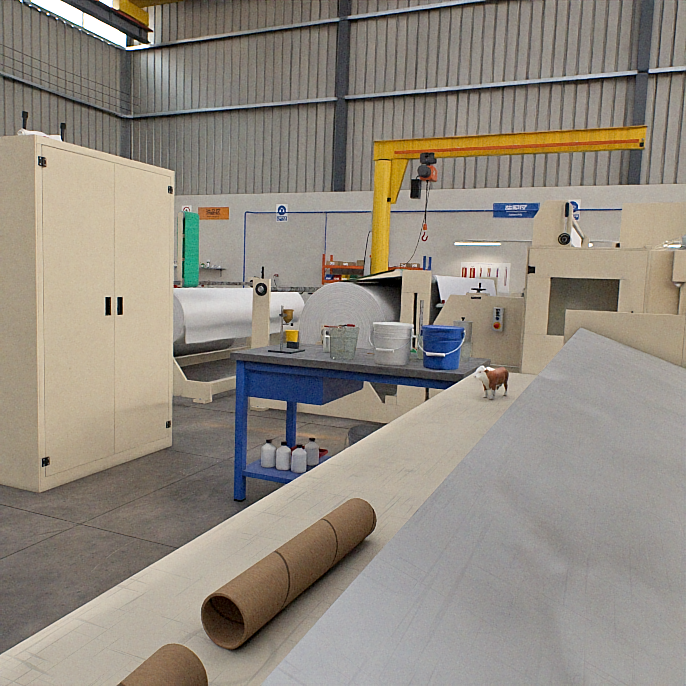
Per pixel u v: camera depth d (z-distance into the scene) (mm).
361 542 658
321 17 13963
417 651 241
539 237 4826
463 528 355
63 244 3595
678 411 1052
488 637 265
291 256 14525
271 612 481
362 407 5566
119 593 536
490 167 12761
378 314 5700
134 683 355
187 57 15433
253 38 14673
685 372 1804
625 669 278
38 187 3414
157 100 15884
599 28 11779
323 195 14088
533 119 12364
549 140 8579
